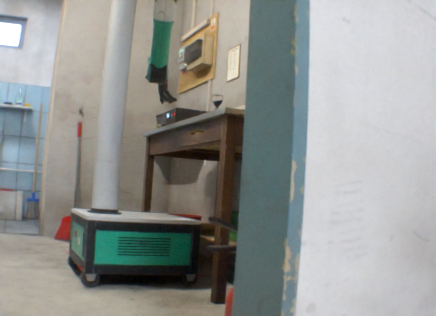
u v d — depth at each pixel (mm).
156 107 3740
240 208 617
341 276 545
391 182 588
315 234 529
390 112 593
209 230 2244
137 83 3678
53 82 3407
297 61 528
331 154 544
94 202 1989
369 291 566
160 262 1899
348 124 558
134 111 3659
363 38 578
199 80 3348
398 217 592
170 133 2307
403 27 617
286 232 515
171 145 2278
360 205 562
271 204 549
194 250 1963
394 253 587
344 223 549
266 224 555
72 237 2120
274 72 569
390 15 606
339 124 552
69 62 3445
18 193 4349
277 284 519
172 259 1923
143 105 3693
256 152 593
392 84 598
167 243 1917
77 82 3468
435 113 638
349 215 553
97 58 3542
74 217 2074
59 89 3406
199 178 3225
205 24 3290
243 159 622
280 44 560
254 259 572
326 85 546
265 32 596
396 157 594
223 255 1691
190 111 3088
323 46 547
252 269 574
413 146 611
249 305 570
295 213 518
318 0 548
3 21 4832
